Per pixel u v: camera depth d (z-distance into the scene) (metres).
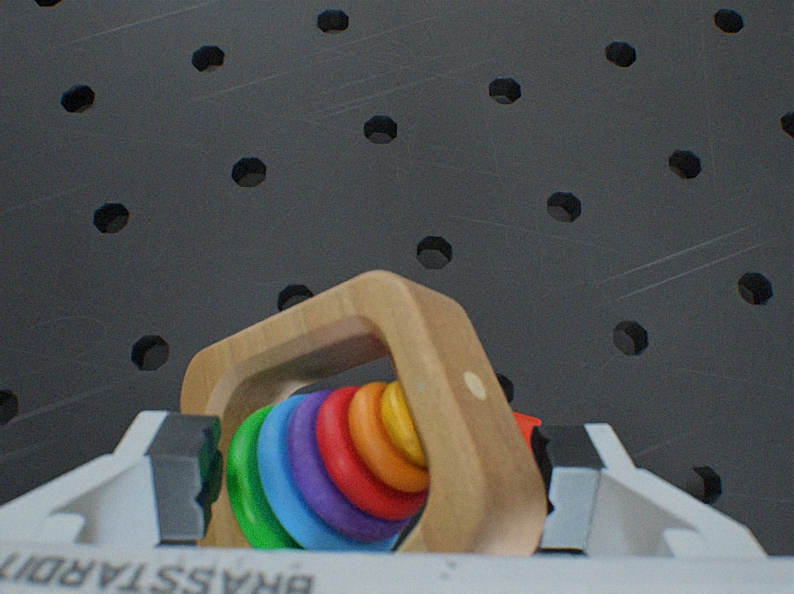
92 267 0.225
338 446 0.125
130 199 0.233
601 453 0.120
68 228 0.229
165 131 0.242
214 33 0.255
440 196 0.237
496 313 0.225
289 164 0.239
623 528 0.113
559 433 0.126
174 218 0.231
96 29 0.254
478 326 0.223
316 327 0.142
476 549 0.105
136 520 0.113
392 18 0.260
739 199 0.241
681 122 0.250
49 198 0.232
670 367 0.221
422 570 0.080
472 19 0.261
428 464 0.115
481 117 0.247
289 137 0.242
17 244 0.227
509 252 0.232
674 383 0.220
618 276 0.230
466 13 0.262
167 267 0.226
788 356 0.224
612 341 0.223
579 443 0.123
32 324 0.219
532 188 0.239
